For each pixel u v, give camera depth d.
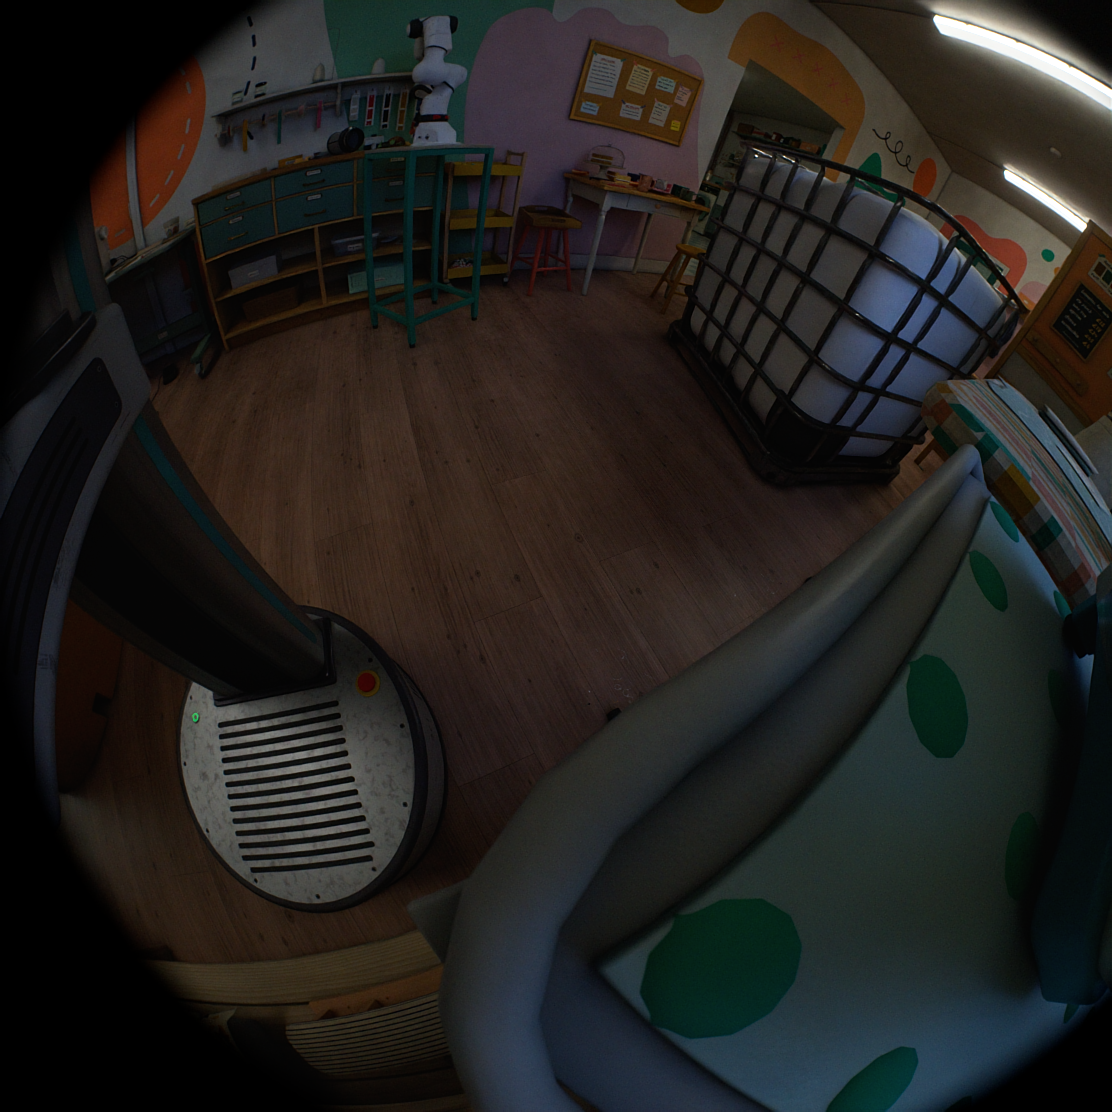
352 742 0.468
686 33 1.104
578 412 1.464
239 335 1.169
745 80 2.310
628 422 1.506
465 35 0.746
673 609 1.076
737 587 1.179
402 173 1.113
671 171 2.114
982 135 1.432
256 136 0.571
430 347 1.502
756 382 1.482
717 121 1.821
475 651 0.858
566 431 1.382
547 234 1.978
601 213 1.758
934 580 0.078
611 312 2.125
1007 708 0.057
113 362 0.064
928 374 1.203
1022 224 2.396
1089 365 1.008
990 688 0.059
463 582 0.950
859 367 1.102
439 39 0.509
